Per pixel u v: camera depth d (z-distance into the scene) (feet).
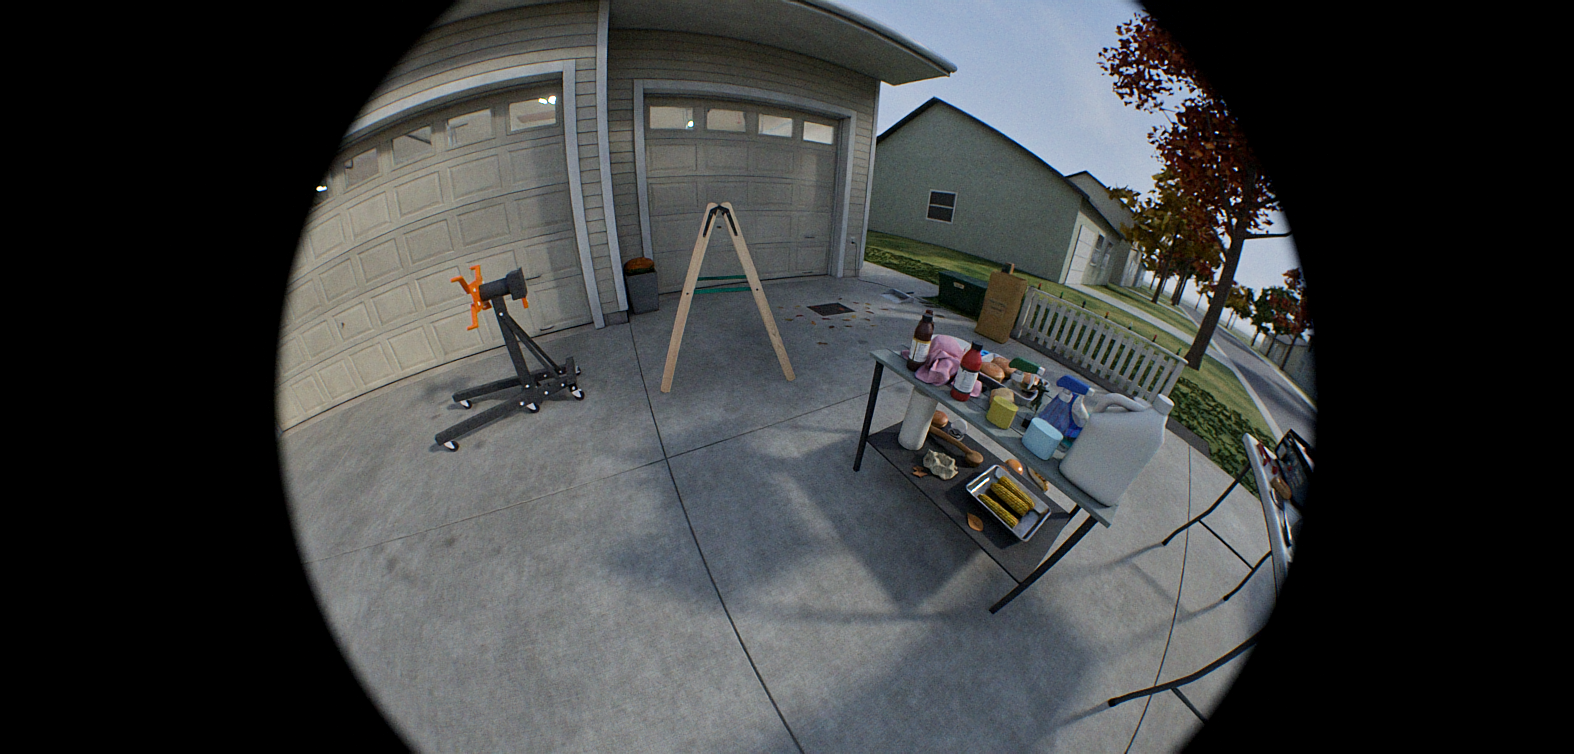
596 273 8.457
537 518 3.629
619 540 3.596
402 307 5.551
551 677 2.056
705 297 12.127
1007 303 9.259
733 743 1.910
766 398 6.461
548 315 8.768
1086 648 2.317
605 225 7.869
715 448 5.181
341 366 4.504
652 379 6.877
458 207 5.515
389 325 5.428
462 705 1.417
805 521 4.104
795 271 15.234
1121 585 2.865
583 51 4.713
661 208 10.604
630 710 2.009
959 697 2.207
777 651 2.699
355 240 3.594
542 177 6.584
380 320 5.156
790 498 4.419
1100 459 1.814
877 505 4.355
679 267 12.246
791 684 2.422
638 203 9.502
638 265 9.542
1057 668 2.227
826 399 6.531
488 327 7.720
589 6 3.918
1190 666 1.523
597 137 6.374
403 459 3.869
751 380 7.012
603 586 3.047
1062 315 8.969
